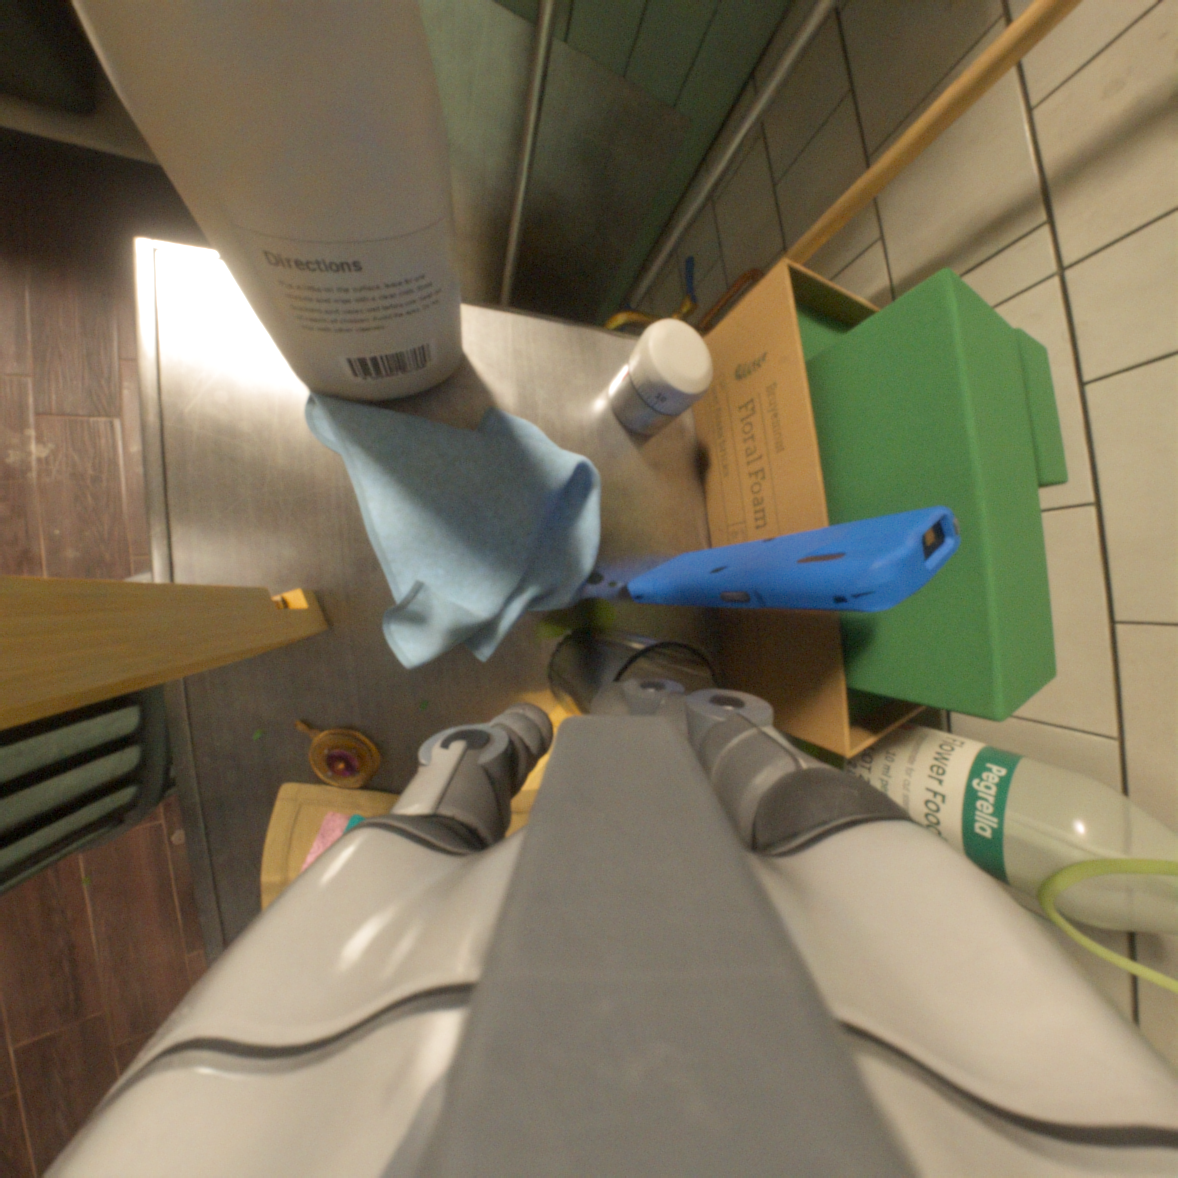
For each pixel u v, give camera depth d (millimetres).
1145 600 202
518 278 688
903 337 149
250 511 157
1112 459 208
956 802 222
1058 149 209
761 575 131
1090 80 193
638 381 208
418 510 182
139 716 320
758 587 131
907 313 147
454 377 201
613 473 244
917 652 155
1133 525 204
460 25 344
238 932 145
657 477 260
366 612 177
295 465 166
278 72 65
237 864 147
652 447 259
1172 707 196
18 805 227
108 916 672
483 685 200
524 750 98
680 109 438
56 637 53
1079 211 206
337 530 173
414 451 185
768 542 175
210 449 152
